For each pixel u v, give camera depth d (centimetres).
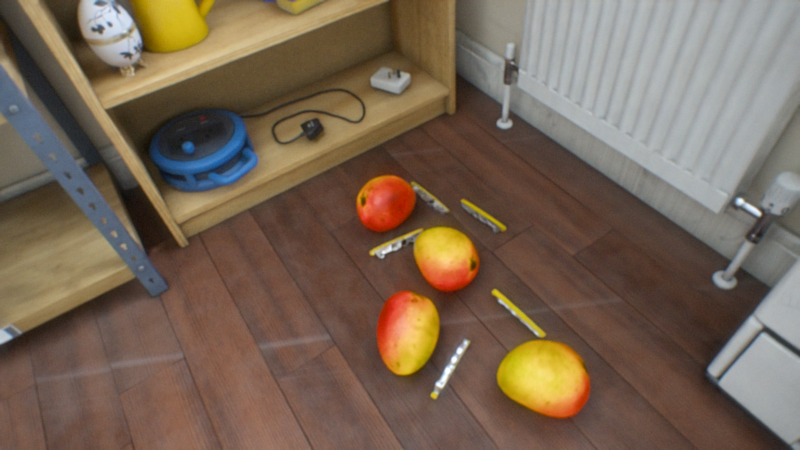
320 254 114.6
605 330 96.8
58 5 101.9
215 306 107.7
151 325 105.9
